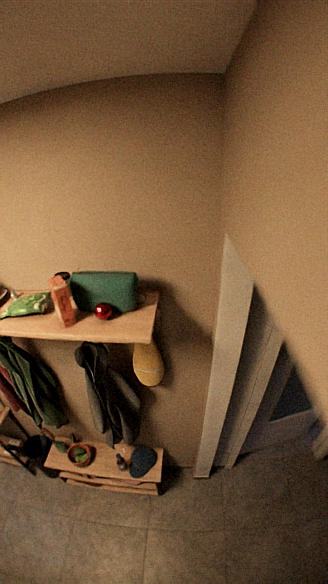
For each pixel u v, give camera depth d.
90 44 0.355
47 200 0.769
